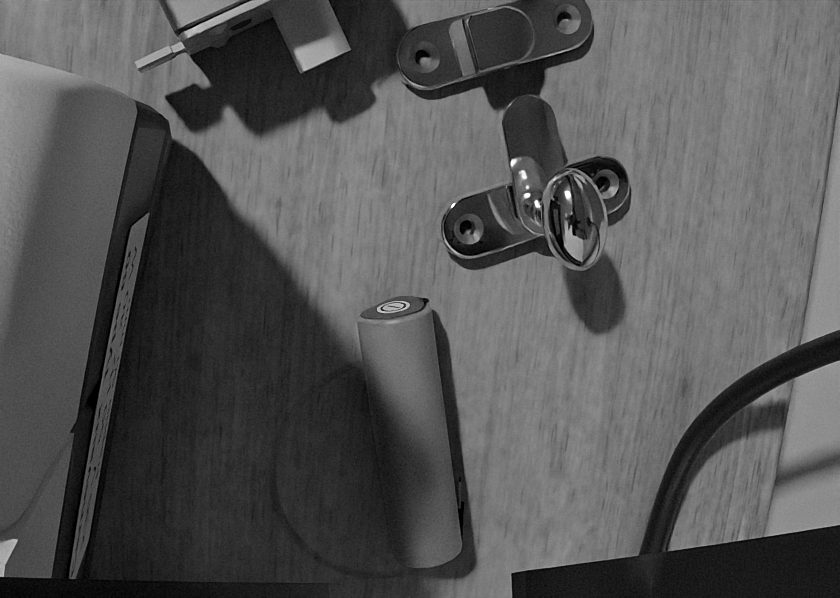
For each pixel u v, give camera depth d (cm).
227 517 20.9
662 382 23.8
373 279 21.0
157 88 18.8
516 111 20.3
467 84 20.8
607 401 23.4
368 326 19.6
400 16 20.0
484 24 19.4
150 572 20.6
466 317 21.8
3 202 7.1
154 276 19.5
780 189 23.8
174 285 19.6
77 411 11.3
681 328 23.6
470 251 21.0
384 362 19.6
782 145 23.6
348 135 20.2
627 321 23.1
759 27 22.7
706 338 23.9
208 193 19.5
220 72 19.1
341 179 20.3
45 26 17.9
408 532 20.5
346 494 21.7
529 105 20.3
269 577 21.5
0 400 7.6
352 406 21.4
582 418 23.2
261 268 20.2
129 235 13.1
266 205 19.9
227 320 20.1
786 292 24.4
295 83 19.6
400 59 19.8
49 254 7.8
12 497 8.1
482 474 22.7
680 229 23.1
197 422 20.3
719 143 23.0
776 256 24.1
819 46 23.4
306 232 20.3
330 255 20.6
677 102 22.4
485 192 20.8
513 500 23.1
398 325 19.4
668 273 23.2
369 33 19.9
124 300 14.6
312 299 20.6
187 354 20.0
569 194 18.4
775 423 25.1
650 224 22.8
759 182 23.6
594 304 22.8
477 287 21.7
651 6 21.8
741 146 23.2
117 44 18.4
